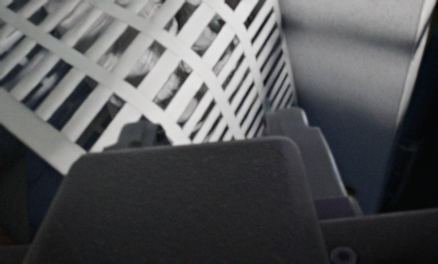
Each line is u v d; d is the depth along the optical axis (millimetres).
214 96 381
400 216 79
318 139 115
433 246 72
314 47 477
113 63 447
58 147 299
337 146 663
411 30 363
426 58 779
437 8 760
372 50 418
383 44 400
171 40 355
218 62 440
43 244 50
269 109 514
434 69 1056
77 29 370
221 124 411
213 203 54
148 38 355
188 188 57
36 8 391
